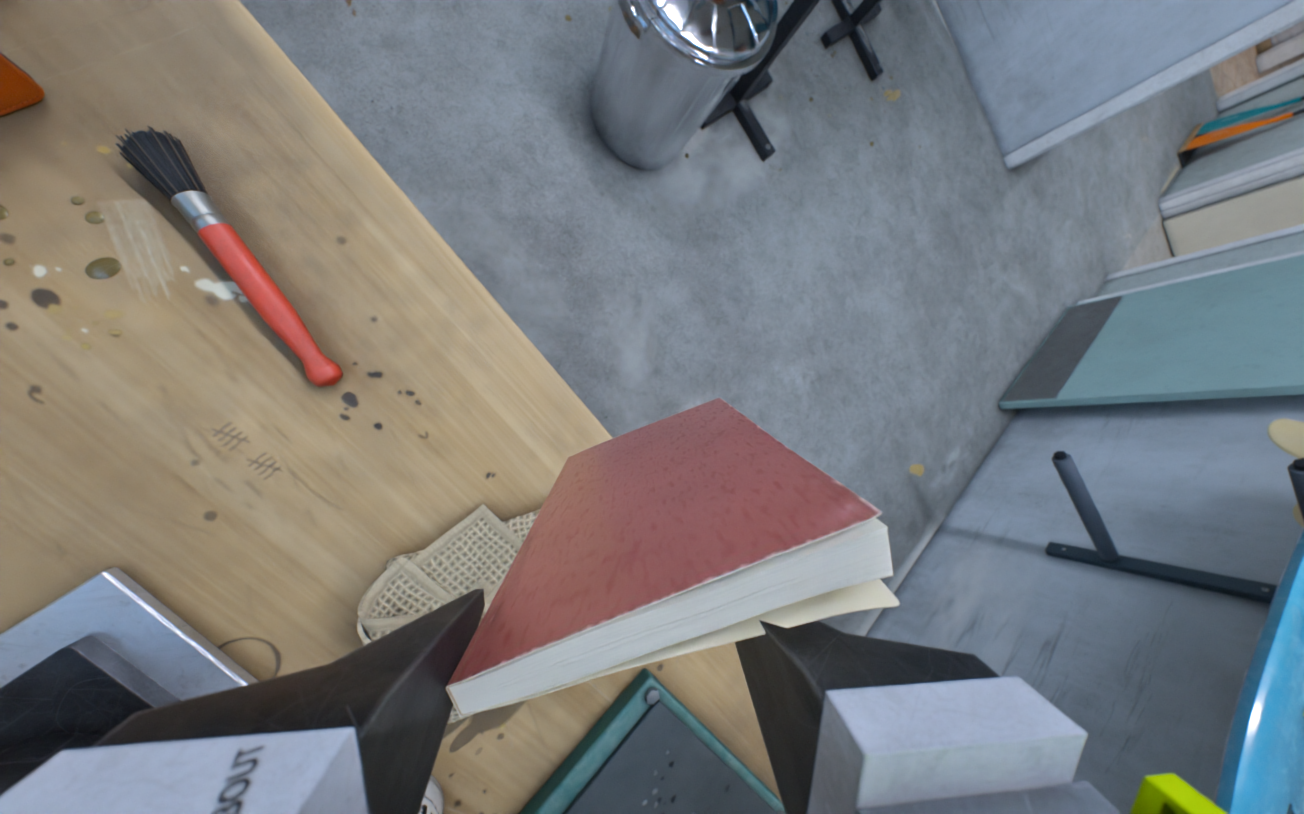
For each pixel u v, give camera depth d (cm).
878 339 181.7
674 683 42.8
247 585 29.6
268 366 30.1
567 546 13.7
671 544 11.1
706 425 21.1
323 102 31.5
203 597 28.7
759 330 156.6
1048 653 134.0
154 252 27.8
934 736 6.1
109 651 25.8
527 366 37.3
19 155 25.5
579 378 129.5
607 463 21.3
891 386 184.7
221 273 29.2
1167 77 167.2
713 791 41.3
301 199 31.0
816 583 9.1
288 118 30.7
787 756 8.2
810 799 7.3
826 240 170.2
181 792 5.1
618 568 11.0
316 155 31.3
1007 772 6.2
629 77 106.8
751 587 9.1
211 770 5.3
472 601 11.1
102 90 26.9
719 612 9.2
